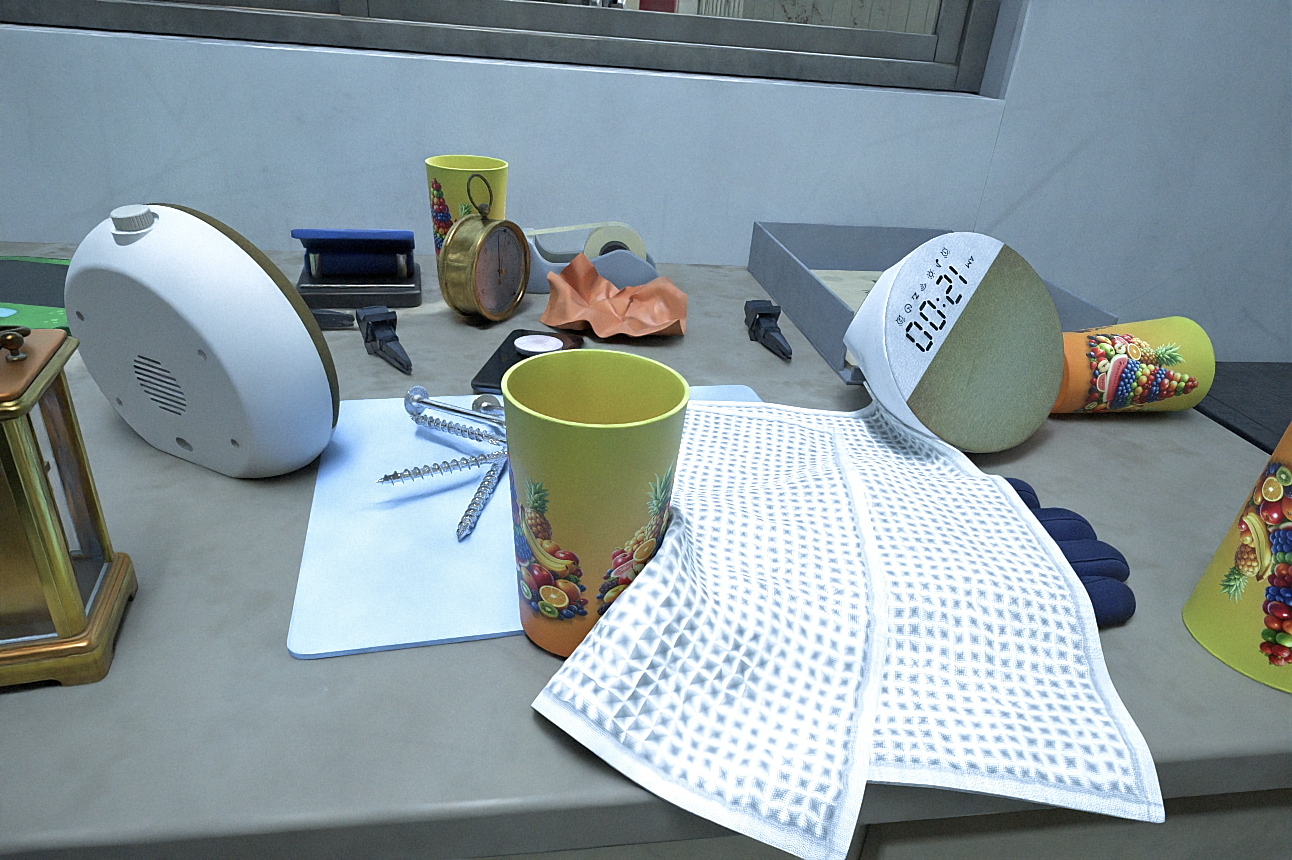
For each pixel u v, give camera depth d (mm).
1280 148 1060
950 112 976
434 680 368
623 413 397
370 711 350
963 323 583
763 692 362
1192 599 445
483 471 525
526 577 372
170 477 498
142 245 435
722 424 601
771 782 330
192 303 431
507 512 486
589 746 324
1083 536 490
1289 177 1082
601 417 400
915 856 405
